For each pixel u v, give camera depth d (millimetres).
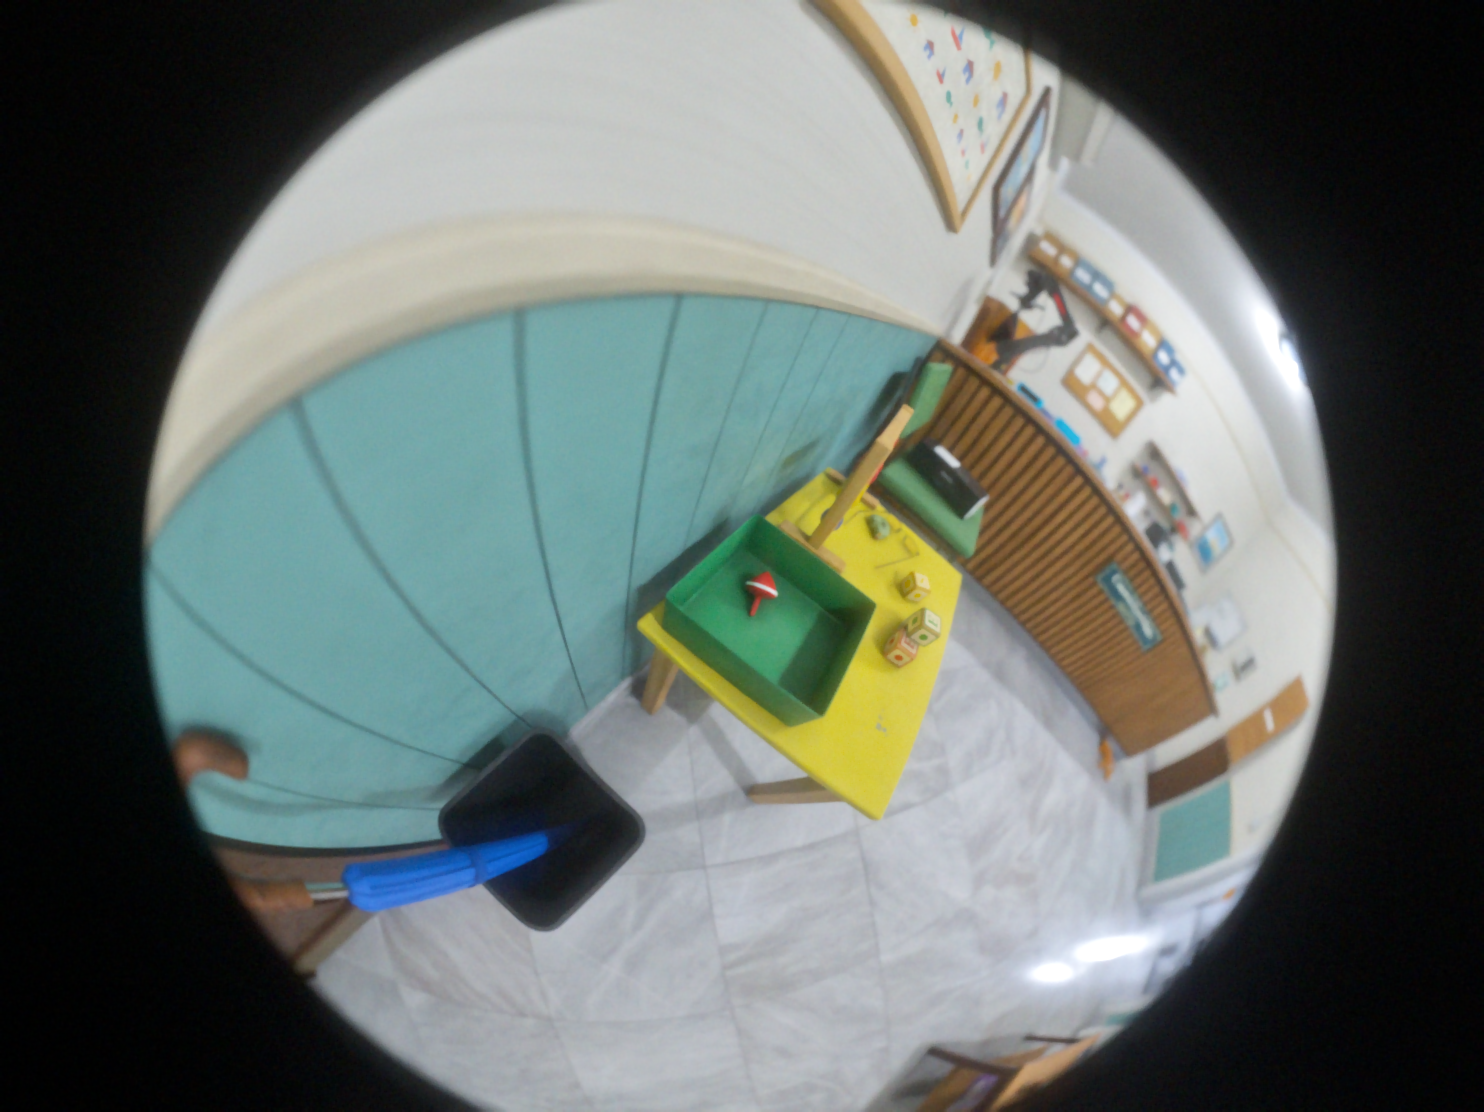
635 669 795
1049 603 1344
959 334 1757
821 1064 273
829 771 428
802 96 78
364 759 162
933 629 521
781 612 556
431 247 54
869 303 377
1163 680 940
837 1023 395
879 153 157
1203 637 1369
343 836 139
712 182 125
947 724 1120
